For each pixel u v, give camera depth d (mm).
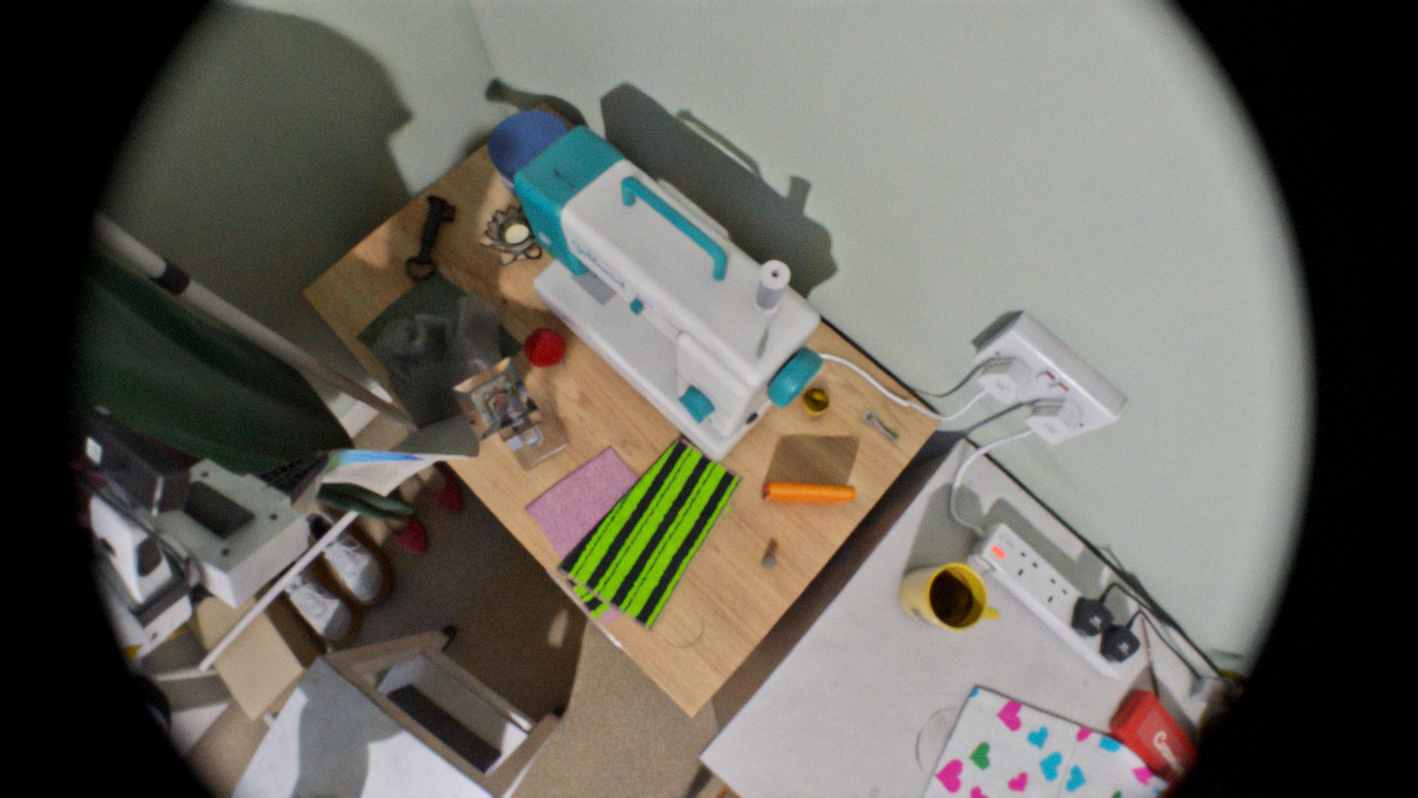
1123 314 465
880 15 430
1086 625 653
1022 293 541
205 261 859
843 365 827
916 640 707
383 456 636
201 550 392
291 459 826
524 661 1359
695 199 888
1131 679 687
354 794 773
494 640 1373
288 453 821
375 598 1352
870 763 660
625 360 745
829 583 860
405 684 1138
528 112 880
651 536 740
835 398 811
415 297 851
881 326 772
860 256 693
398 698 1044
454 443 736
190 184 751
